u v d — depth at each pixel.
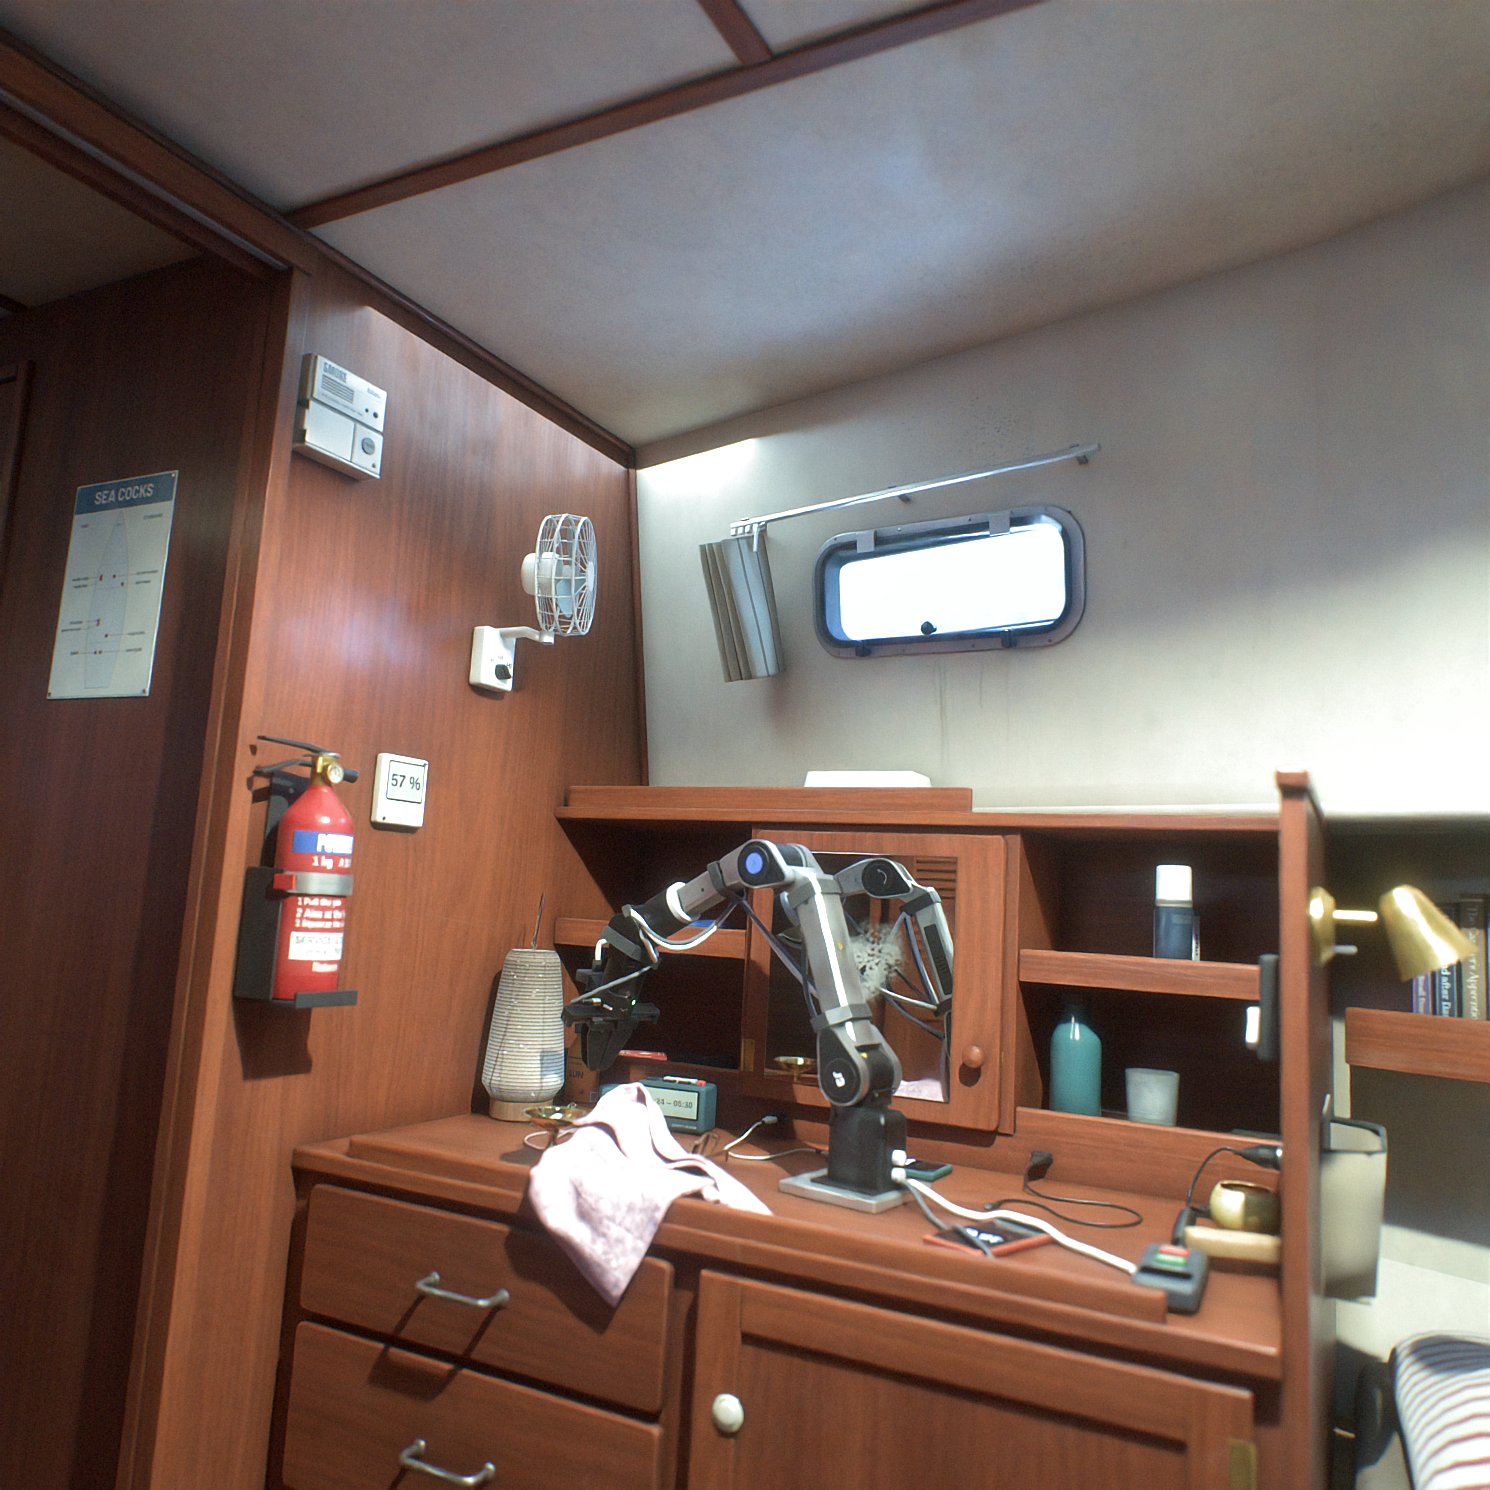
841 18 1.084
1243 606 1.474
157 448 1.543
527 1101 1.697
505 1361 1.265
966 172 1.299
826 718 1.904
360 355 1.578
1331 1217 1.160
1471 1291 1.510
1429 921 1.047
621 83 1.187
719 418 1.996
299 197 1.417
